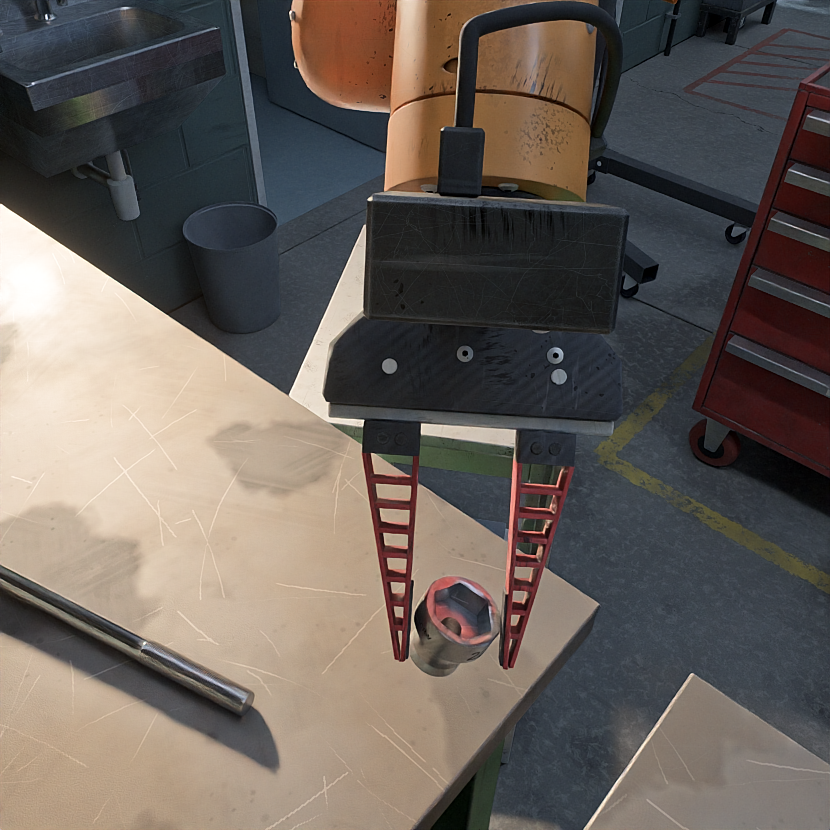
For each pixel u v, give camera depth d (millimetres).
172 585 635
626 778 529
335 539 670
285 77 3378
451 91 267
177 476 719
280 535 672
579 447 2009
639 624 1641
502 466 900
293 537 671
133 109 1632
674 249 2692
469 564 653
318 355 985
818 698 1527
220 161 2290
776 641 1615
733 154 3218
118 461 732
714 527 1826
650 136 3333
